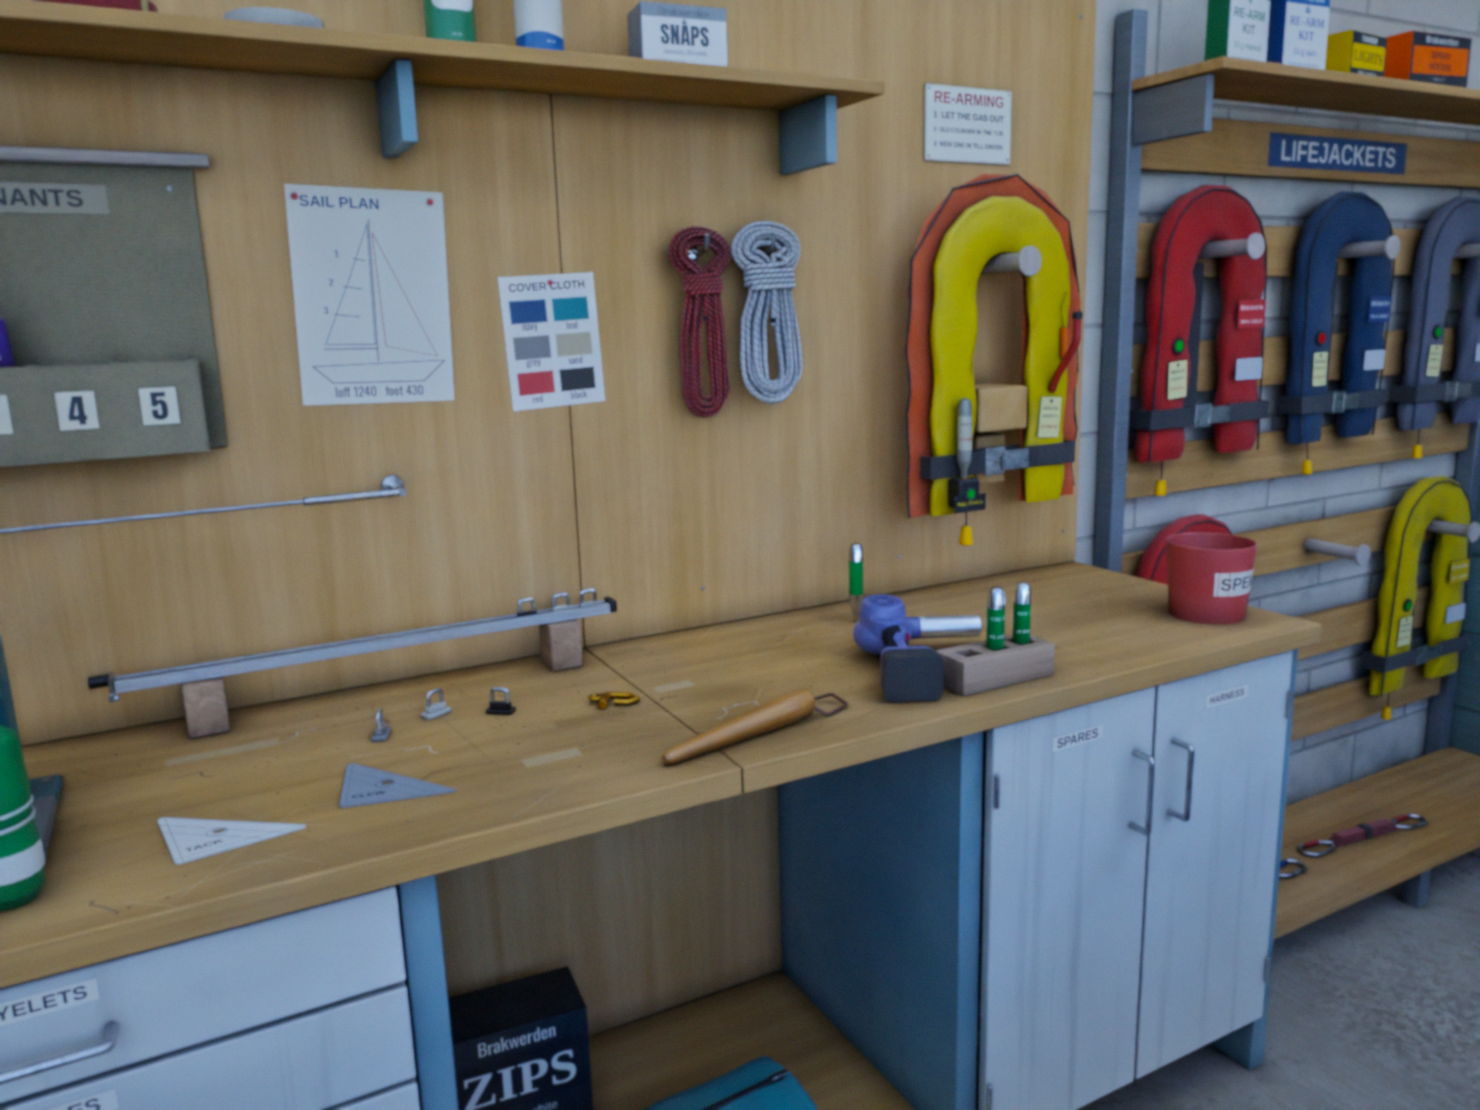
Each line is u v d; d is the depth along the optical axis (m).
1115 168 2.126
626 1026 1.915
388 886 1.090
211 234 1.399
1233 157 2.264
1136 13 2.044
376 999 1.116
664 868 1.905
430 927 1.150
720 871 1.964
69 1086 0.995
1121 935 1.685
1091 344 2.203
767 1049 1.845
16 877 0.992
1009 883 1.543
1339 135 2.414
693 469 1.793
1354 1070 1.953
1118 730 1.598
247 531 1.481
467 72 1.423
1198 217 2.166
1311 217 2.374
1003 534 2.148
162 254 1.370
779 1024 1.909
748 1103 1.576
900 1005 1.701
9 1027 0.957
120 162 1.323
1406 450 2.747
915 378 1.865
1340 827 2.606
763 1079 1.628
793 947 2.012
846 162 1.831
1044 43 1.987
